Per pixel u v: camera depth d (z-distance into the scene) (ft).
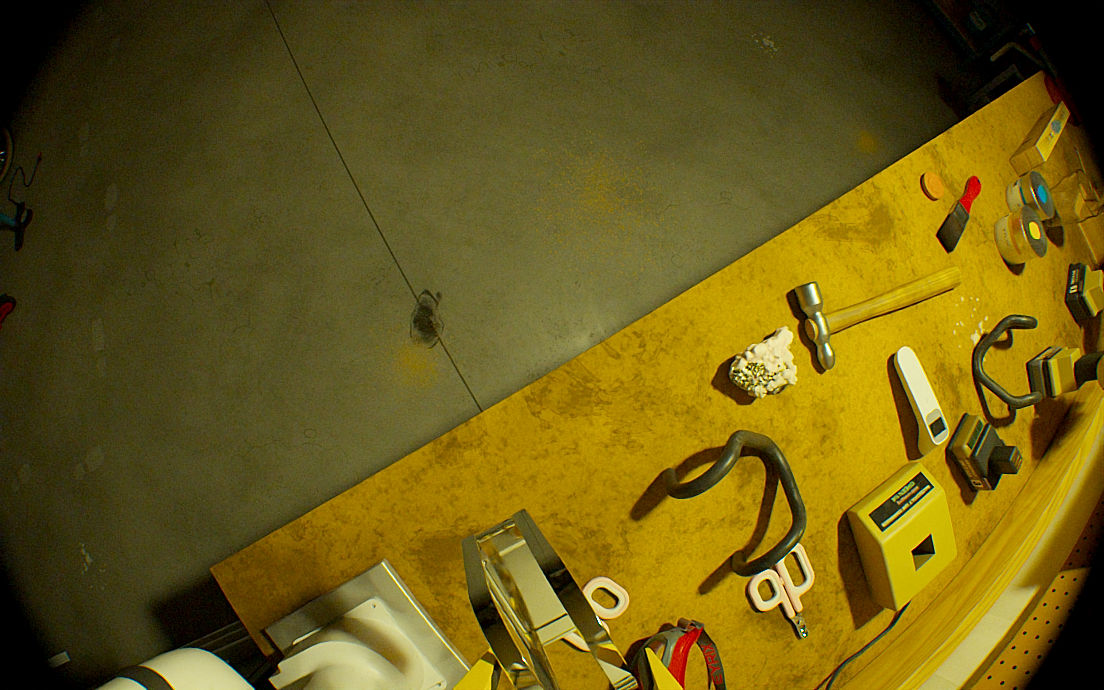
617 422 1.799
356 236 4.835
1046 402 1.940
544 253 4.910
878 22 5.740
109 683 0.552
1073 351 1.636
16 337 4.410
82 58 4.987
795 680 1.701
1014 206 2.019
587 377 1.813
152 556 4.273
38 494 4.187
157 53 5.027
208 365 4.591
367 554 1.693
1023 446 1.895
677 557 1.750
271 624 1.604
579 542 1.741
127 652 4.041
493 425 1.776
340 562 1.682
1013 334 1.967
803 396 1.849
